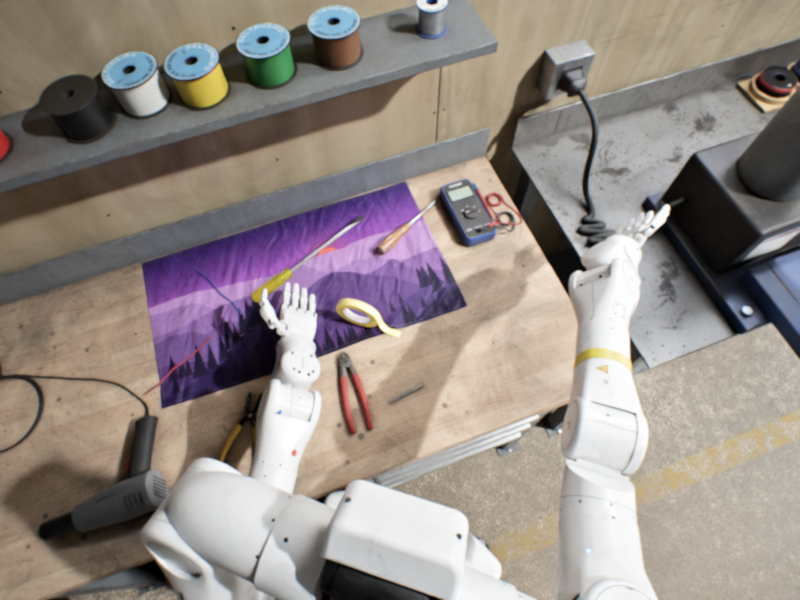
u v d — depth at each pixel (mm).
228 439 1037
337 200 1317
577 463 675
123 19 796
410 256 1235
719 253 1116
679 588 1663
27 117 852
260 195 1212
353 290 1198
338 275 1218
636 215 1267
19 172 795
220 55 904
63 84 793
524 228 1261
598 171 1335
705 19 1252
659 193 1258
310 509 525
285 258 1245
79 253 1157
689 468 1834
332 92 864
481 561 1390
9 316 1200
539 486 1826
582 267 2015
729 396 1948
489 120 1302
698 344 1106
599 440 650
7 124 846
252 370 1116
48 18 757
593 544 554
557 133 1396
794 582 1656
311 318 1077
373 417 1059
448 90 1165
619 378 709
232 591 614
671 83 1378
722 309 1134
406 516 456
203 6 821
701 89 1450
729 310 1115
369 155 1260
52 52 800
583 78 1162
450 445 1031
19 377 1121
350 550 436
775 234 1024
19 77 814
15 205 1022
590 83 1312
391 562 429
